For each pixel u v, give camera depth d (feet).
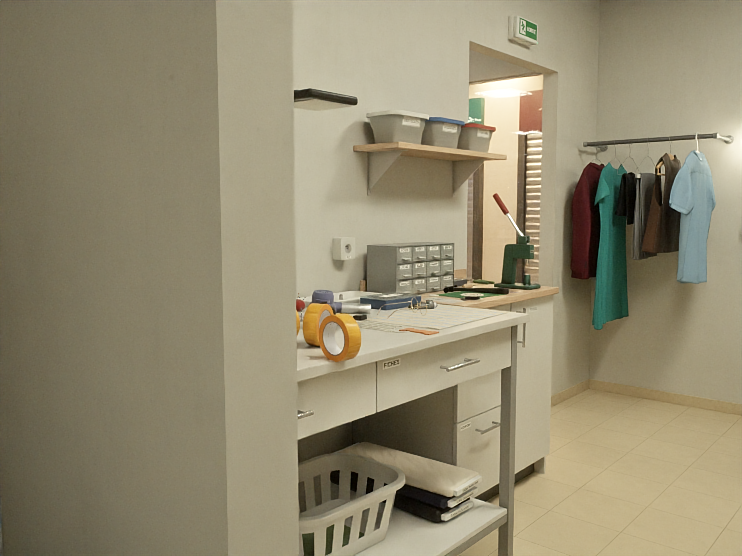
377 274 9.234
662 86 14.213
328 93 5.283
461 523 7.377
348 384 5.520
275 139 2.365
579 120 14.511
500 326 7.143
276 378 2.437
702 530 8.751
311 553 6.626
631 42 14.558
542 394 10.266
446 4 10.589
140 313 2.574
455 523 7.378
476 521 7.425
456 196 11.128
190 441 2.418
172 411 2.480
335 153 8.915
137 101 2.481
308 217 8.614
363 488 7.432
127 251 2.603
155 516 2.611
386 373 5.887
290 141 2.418
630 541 8.461
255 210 2.317
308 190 8.585
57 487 3.162
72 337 2.953
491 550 8.240
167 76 2.347
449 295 9.281
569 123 14.152
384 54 9.540
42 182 3.032
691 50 13.798
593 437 12.352
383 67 9.541
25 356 3.289
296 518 2.557
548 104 13.802
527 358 9.826
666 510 9.337
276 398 2.443
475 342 6.970
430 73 10.384
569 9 13.829
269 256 2.377
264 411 2.403
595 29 14.845
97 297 2.782
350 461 7.590
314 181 8.656
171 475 2.516
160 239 2.449
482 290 9.521
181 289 2.386
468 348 6.875
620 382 15.256
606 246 13.749
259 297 2.354
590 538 8.540
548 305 10.236
